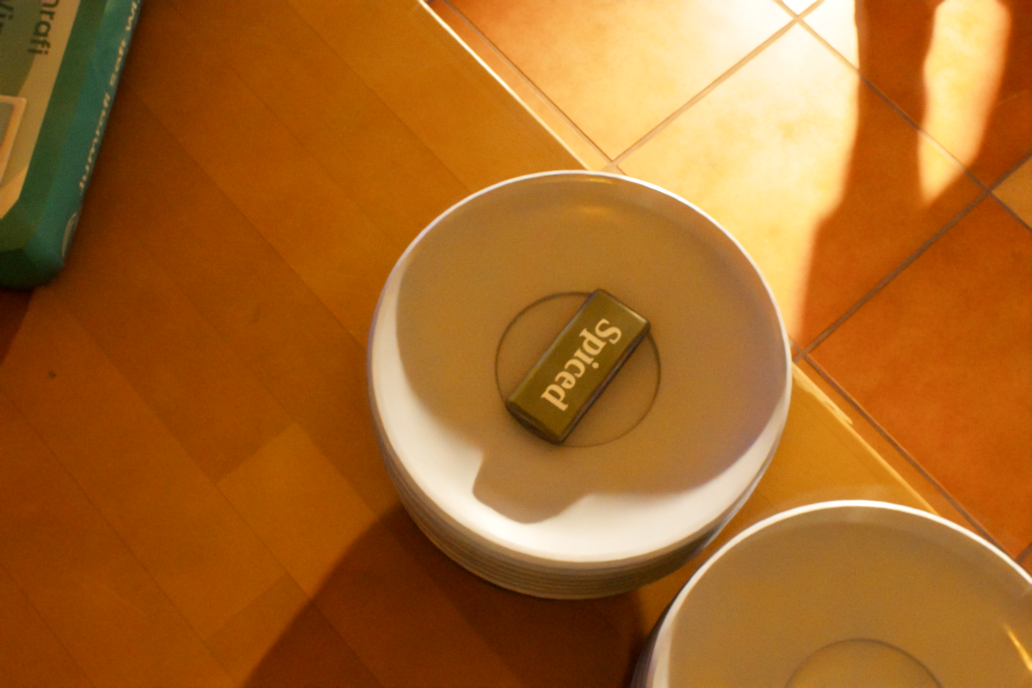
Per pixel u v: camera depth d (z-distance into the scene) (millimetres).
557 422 475
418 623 525
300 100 607
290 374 560
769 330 489
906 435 1524
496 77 615
